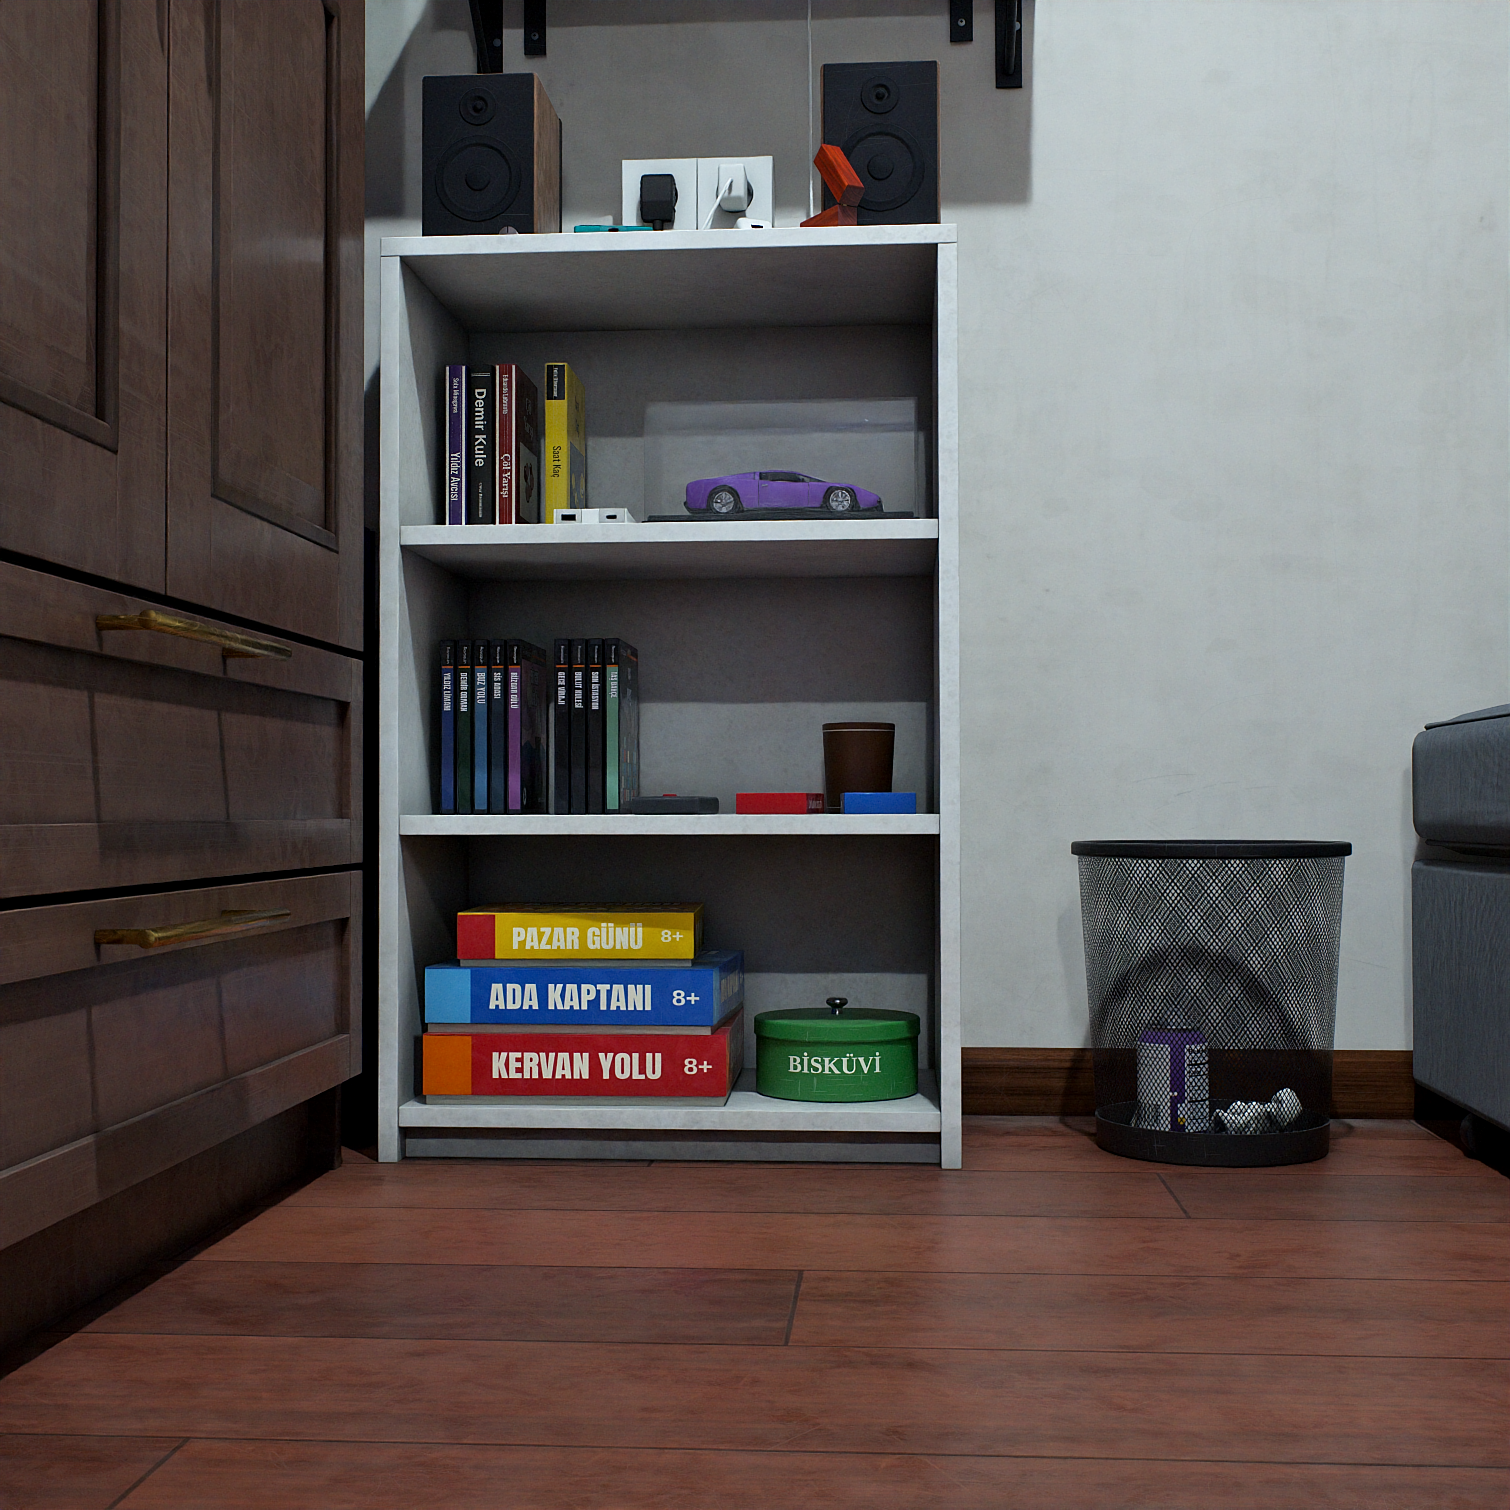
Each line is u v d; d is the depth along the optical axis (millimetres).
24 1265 1180
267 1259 1397
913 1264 1378
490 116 1894
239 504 1434
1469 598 2034
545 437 1923
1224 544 2054
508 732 1895
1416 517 2040
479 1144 1805
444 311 1978
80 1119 1173
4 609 1059
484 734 1896
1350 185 2053
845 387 2061
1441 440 2040
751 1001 2054
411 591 1839
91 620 1173
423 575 1886
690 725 2065
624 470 2077
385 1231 1489
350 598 1727
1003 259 2079
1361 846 2037
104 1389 1084
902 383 2057
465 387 1930
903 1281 1329
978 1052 2055
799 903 2052
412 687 1842
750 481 1842
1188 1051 1752
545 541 1786
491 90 1896
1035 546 2069
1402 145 2050
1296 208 2057
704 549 1831
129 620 1177
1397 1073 2016
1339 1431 1007
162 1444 990
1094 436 2067
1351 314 2050
